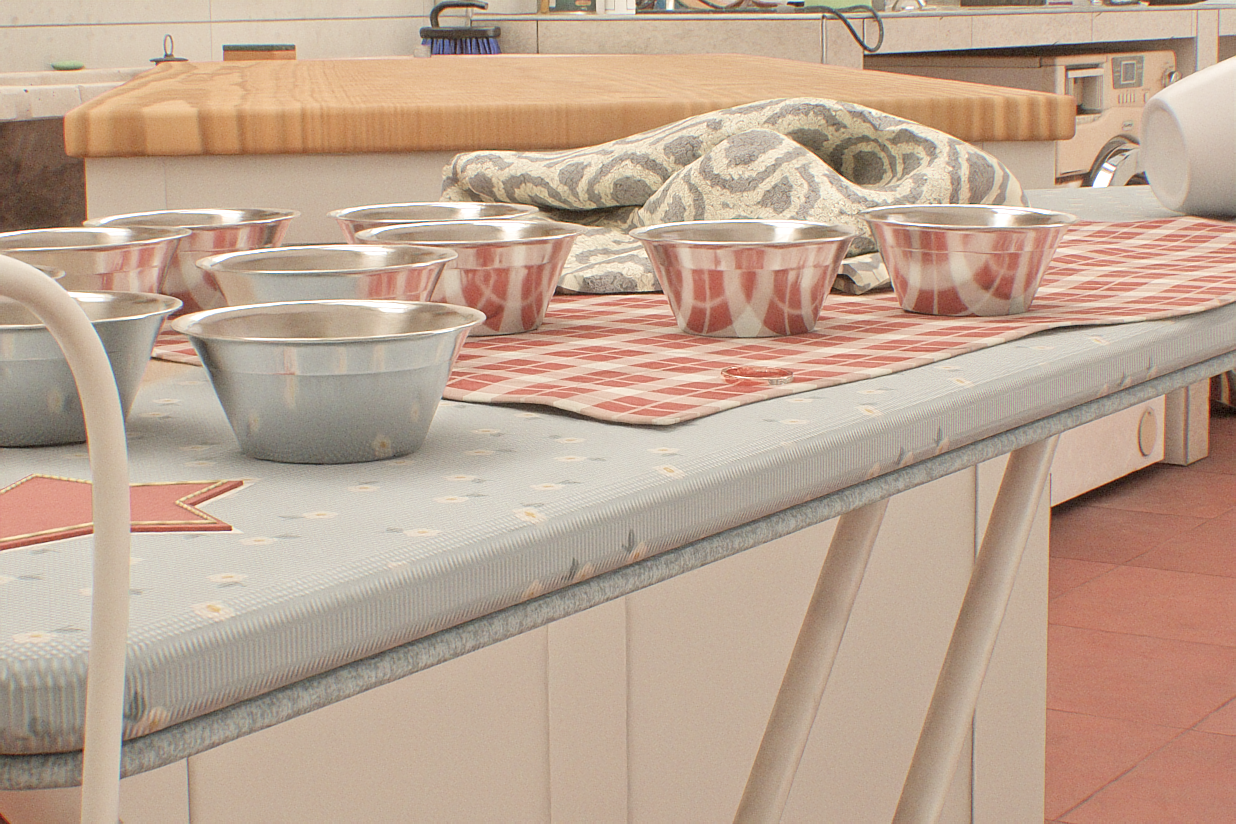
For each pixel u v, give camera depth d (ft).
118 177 5.208
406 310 2.164
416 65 8.263
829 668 3.768
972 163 3.189
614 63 8.245
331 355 1.960
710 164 3.224
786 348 2.625
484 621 1.789
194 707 1.521
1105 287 3.126
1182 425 17.447
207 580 1.619
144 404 2.324
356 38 13.351
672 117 5.292
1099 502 16.292
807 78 6.627
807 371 2.451
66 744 1.464
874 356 2.547
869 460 2.235
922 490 5.536
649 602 5.500
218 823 5.458
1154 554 14.777
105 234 2.852
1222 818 10.058
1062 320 2.799
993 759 5.629
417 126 5.231
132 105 5.400
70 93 9.447
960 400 2.392
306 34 13.010
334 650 1.626
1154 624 13.150
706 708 5.551
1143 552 14.840
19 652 1.459
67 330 1.331
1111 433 16.571
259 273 2.365
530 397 2.268
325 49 13.145
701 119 3.392
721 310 2.690
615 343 2.676
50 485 1.916
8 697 1.448
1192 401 17.478
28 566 1.663
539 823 5.545
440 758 5.496
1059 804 10.259
